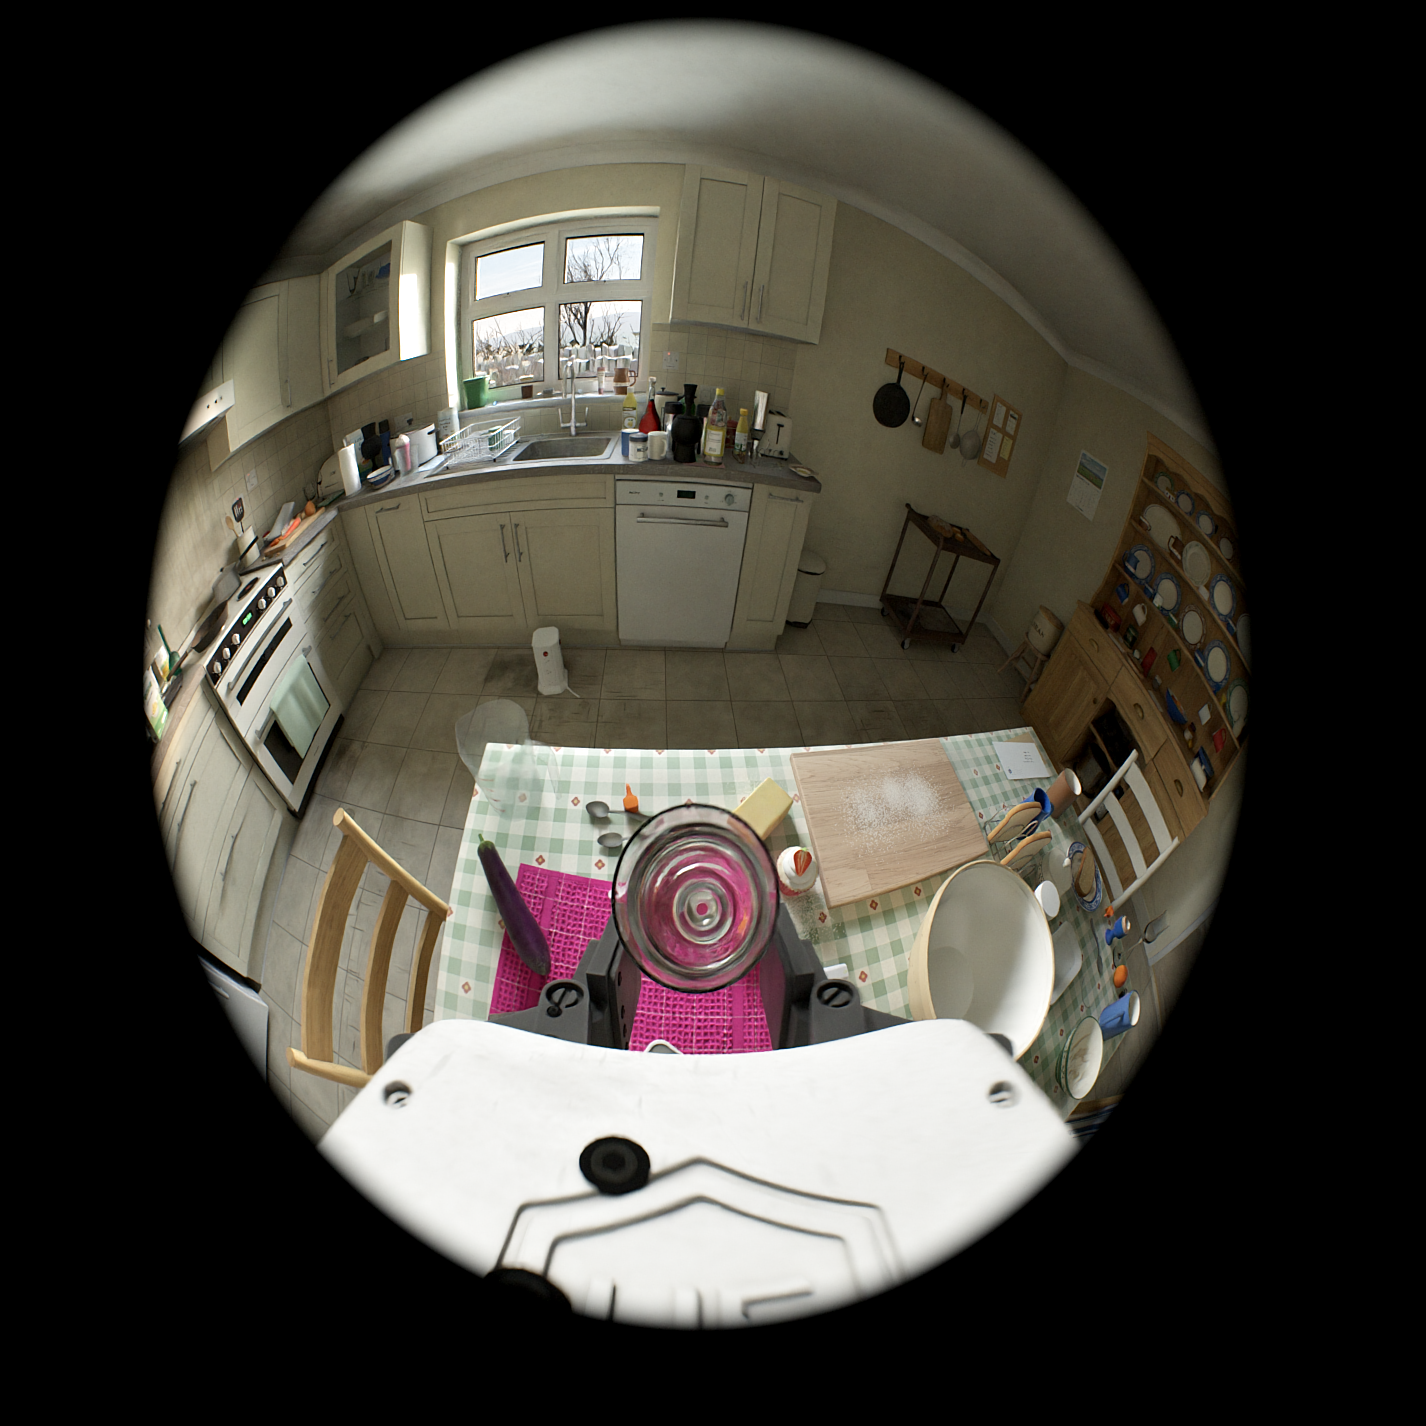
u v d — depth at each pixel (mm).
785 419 1559
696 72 320
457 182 694
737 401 1780
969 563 2468
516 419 1547
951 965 428
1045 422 1672
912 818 615
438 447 1675
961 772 717
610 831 581
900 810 627
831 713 1891
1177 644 823
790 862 515
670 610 1866
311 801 1091
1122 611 1310
